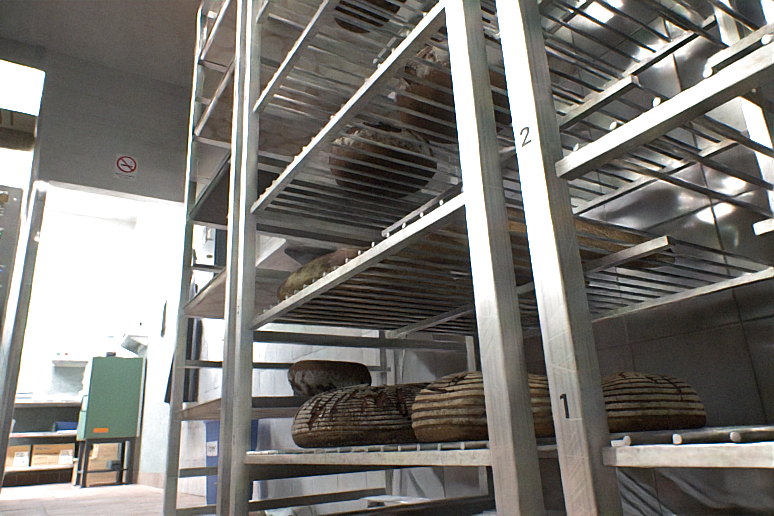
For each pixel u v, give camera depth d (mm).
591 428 351
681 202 995
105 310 7179
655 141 392
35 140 3034
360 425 744
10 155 2947
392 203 1443
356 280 757
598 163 391
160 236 5753
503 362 416
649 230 1042
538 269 397
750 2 936
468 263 728
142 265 6589
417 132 833
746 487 849
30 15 4008
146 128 4588
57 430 6279
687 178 991
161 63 4573
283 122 1285
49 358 6698
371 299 873
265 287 1204
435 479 1482
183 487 3695
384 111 1493
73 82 4380
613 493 344
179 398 1359
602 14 1201
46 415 6516
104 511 2723
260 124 1523
